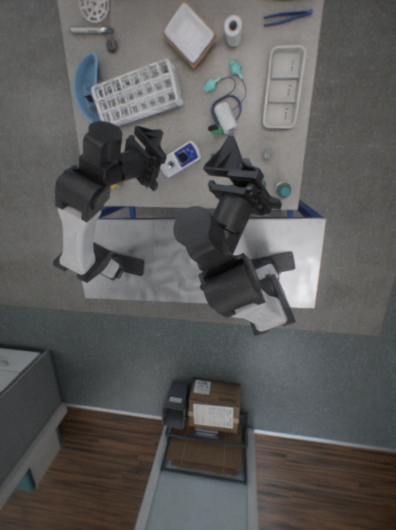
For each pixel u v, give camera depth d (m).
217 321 2.039
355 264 1.729
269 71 0.756
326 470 2.403
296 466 2.444
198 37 0.760
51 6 1.495
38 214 1.959
